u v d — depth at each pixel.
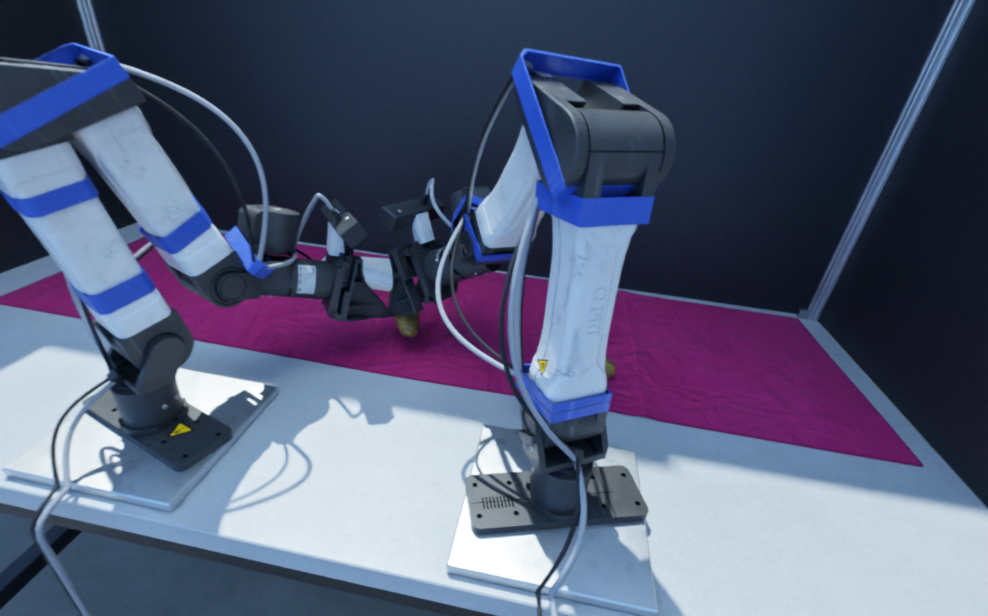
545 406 0.447
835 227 0.928
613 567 0.464
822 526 0.542
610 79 0.427
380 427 0.623
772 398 0.748
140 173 0.460
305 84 0.971
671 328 0.921
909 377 0.738
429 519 0.508
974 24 0.719
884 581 0.489
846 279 0.929
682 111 0.878
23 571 0.976
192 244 0.520
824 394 0.769
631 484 0.545
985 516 0.575
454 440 0.613
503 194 0.511
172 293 0.881
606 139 0.339
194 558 1.251
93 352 0.711
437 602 0.481
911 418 0.723
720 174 0.918
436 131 0.971
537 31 0.857
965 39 0.731
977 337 0.635
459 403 0.678
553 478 0.472
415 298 0.705
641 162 0.356
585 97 0.422
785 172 0.897
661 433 0.657
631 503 0.522
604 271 0.392
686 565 0.486
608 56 0.856
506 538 0.483
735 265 0.997
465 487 0.530
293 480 0.538
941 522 0.562
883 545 0.527
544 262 1.068
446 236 1.078
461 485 0.551
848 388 0.790
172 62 0.996
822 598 0.467
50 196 0.406
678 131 0.895
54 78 0.371
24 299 0.822
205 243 0.531
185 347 0.547
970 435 0.624
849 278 0.921
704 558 0.495
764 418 0.703
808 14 0.780
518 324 0.466
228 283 0.559
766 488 0.585
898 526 0.551
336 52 0.932
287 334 0.794
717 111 0.868
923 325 0.727
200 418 0.580
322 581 0.500
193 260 0.523
